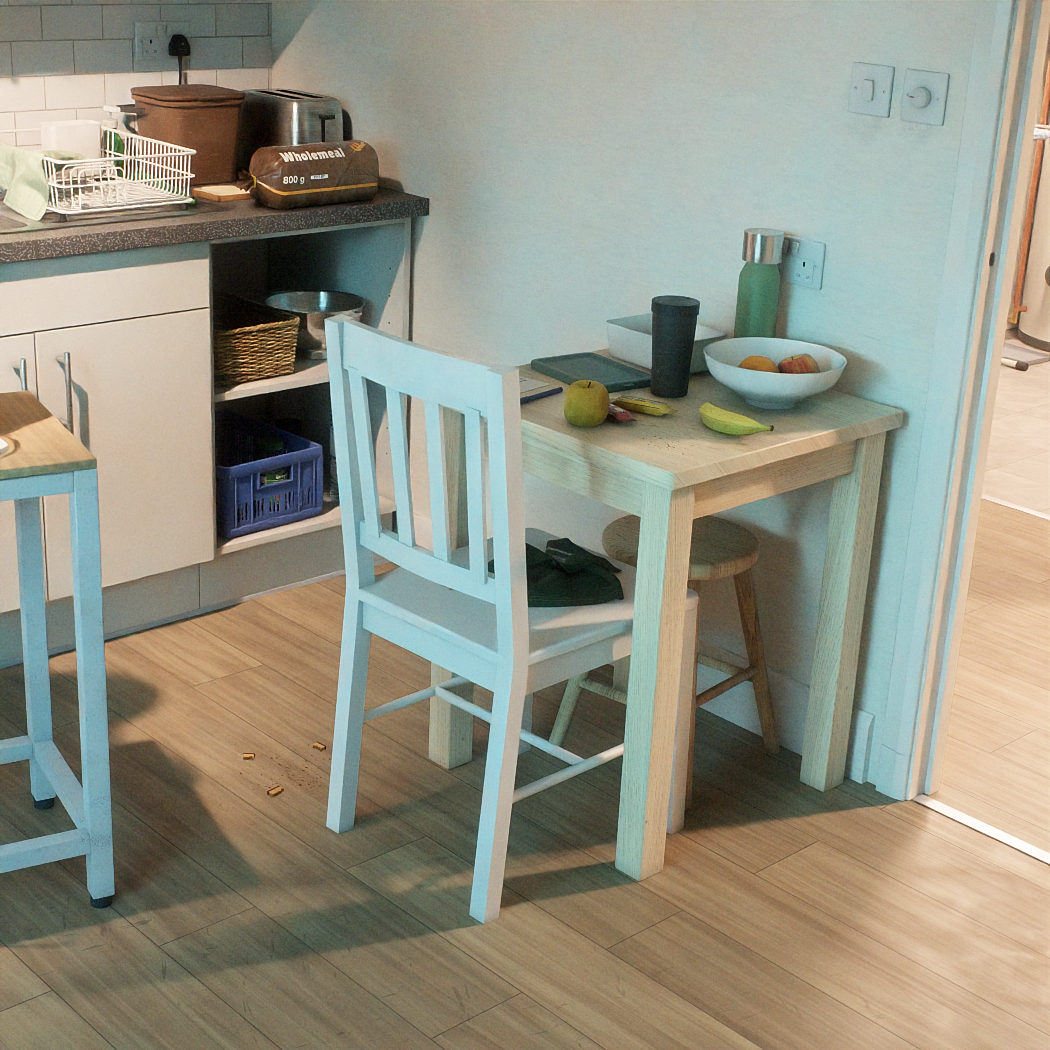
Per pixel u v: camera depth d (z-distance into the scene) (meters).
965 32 2.843
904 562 3.153
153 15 4.001
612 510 3.690
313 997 2.601
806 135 3.120
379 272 4.049
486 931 2.786
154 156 3.538
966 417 3.010
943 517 3.064
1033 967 2.763
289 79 4.218
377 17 3.928
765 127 3.184
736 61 3.202
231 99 3.922
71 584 3.589
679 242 3.396
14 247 3.268
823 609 3.179
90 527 2.571
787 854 3.054
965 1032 2.595
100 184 3.477
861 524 3.096
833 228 3.118
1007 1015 2.640
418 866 2.960
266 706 3.500
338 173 3.757
